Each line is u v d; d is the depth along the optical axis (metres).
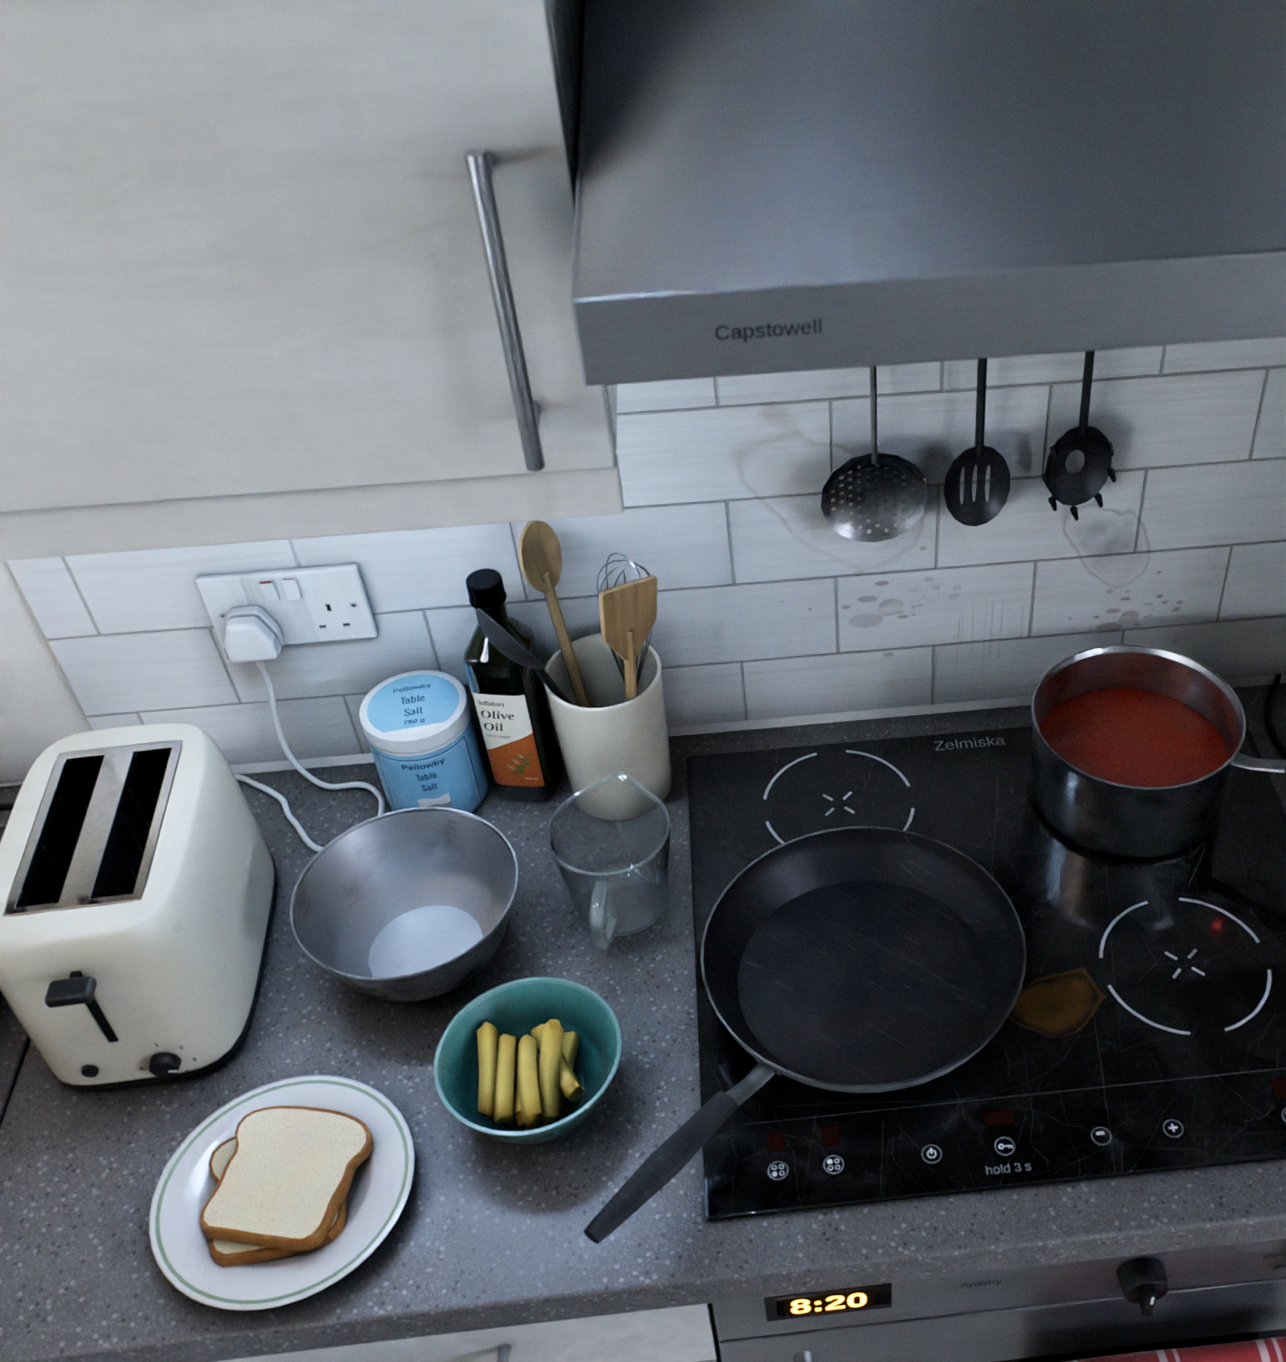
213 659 1.456
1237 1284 1.294
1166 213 0.769
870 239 0.758
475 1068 1.262
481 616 1.305
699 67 0.794
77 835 1.308
